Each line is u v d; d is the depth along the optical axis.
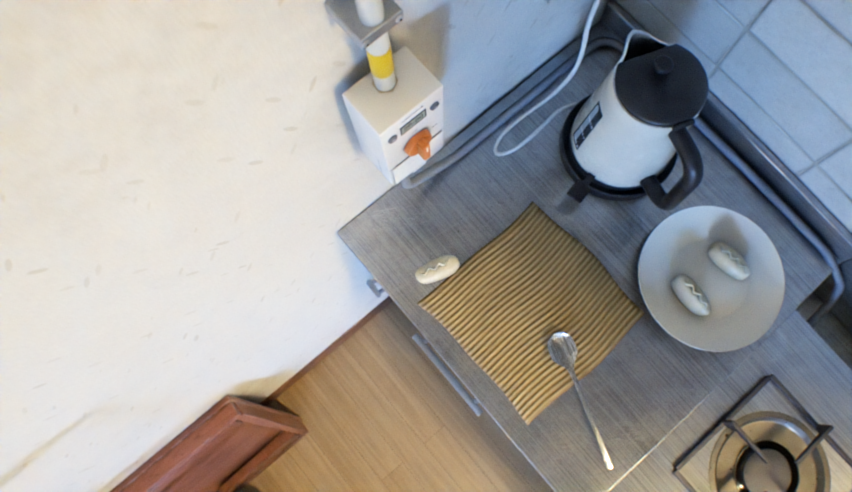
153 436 1.172
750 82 0.864
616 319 0.917
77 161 0.437
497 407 0.895
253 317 1.018
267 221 0.753
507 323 0.919
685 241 0.937
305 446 1.704
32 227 0.457
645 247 0.922
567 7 0.884
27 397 0.670
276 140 0.613
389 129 0.584
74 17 0.341
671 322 0.900
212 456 1.460
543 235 0.948
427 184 0.974
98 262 0.562
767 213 0.951
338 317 1.479
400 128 0.600
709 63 0.908
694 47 0.912
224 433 1.317
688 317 0.910
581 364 0.903
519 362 0.906
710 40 0.873
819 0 0.680
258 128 0.573
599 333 0.913
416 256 0.948
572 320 0.918
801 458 0.854
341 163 0.768
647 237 0.947
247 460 1.646
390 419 1.715
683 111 0.756
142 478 1.267
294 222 0.814
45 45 0.342
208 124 0.515
